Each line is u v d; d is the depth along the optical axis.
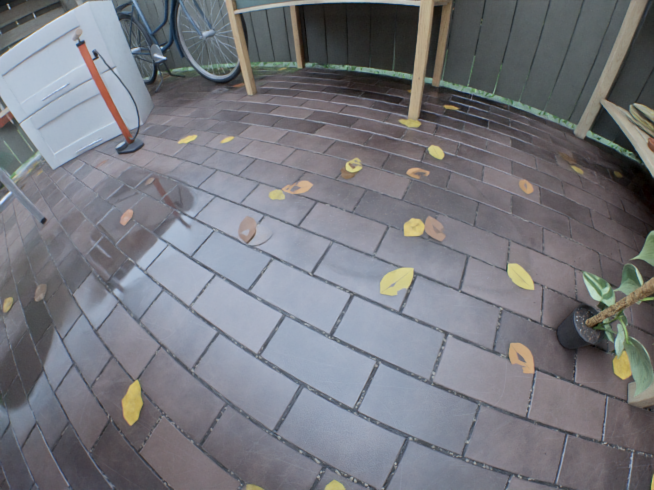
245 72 1.160
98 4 0.712
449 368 0.434
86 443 0.339
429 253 0.589
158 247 0.650
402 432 0.377
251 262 0.602
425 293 0.530
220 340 0.491
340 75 1.373
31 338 0.477
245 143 0.937
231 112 1.147
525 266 0.548
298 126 0.985
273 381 0.441
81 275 0.607
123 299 0.554
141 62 1.957
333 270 0.577
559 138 0.926
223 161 0.874
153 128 1.174
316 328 0.502
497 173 0.760
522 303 0.494
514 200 0.683
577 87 0.845
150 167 0.917
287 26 1.347
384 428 0.384
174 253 0.633
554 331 0.446
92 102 1.001
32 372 0.416
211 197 0.757
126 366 0.452
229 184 0.788
